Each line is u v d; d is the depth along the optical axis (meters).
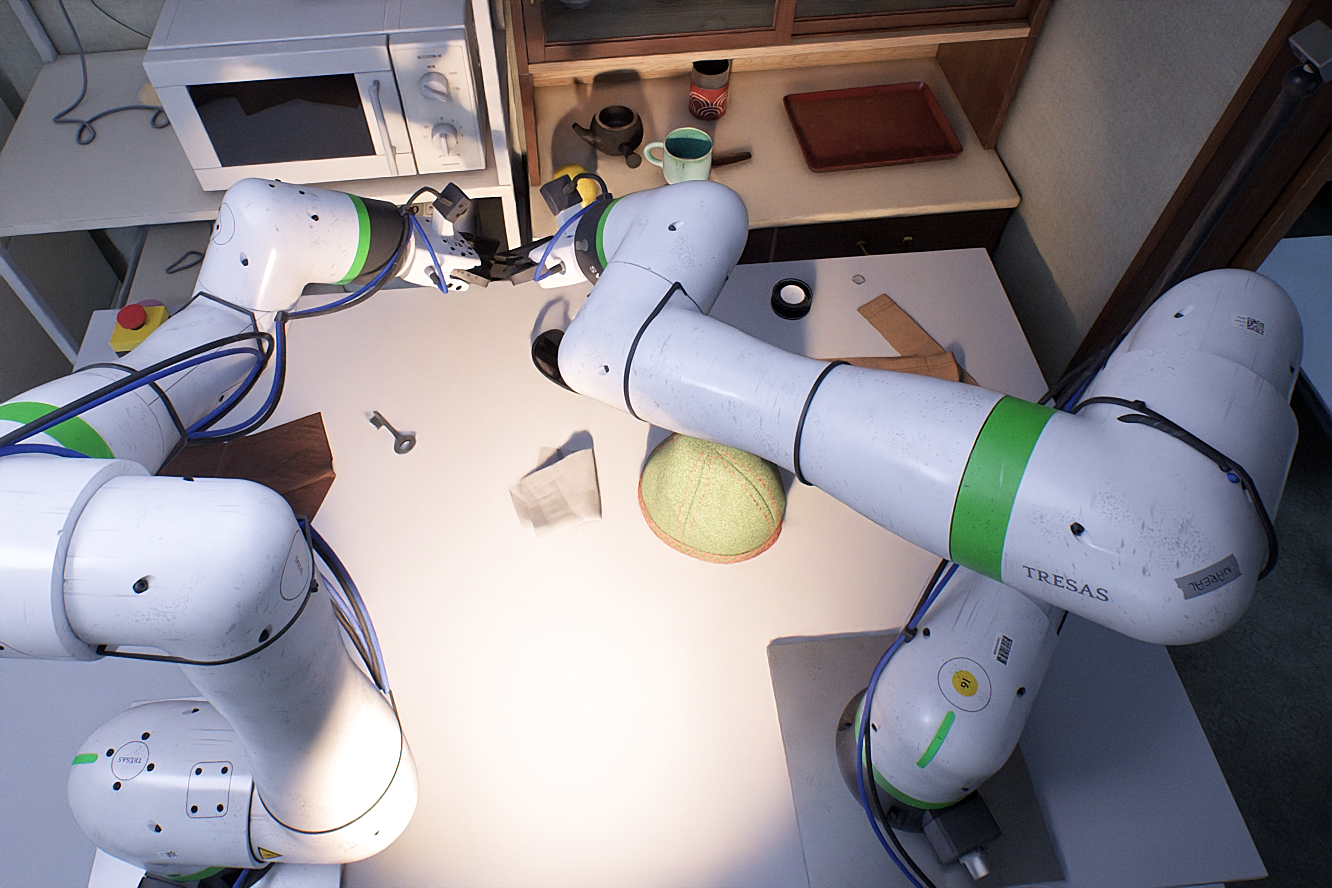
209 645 0.569
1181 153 1.265
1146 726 1.089
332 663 0.677
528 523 1.257
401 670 1.142
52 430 0.664
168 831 0.821
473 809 1.044
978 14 1.564
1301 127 1.172
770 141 1.804
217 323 0.926
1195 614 0.541
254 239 0.937
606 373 0.802
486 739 1.090
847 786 1.042
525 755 1.079
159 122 1.626
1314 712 1.918
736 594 1.197
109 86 1.693
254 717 0.647
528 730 1.096
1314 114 1.157
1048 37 1.574
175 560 0.551
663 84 1.920
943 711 0.856
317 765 0.723
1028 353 1.432
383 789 0.799
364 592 1.205
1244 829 1.021
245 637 0.576
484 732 1.095
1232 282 0.671
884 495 0.647
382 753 0.785
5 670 1.148
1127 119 1.377
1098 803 1.039
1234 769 1.852
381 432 1.358
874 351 1.438
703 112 1.828
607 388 0.805
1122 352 0.731
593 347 0.806
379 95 1.384
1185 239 0.981
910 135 1.800
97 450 0.684
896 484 0.638
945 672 0.880
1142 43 1.328
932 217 1.729
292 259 0.962
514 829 1.031
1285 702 1.931
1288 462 0.599
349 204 1.015
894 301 1.501
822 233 1.732
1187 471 0.562
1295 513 2.199
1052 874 0.987
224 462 1.307
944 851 0.965
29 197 1.511
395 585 1.210
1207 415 0.586
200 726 0.863
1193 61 1.226
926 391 0.658
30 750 1.089
